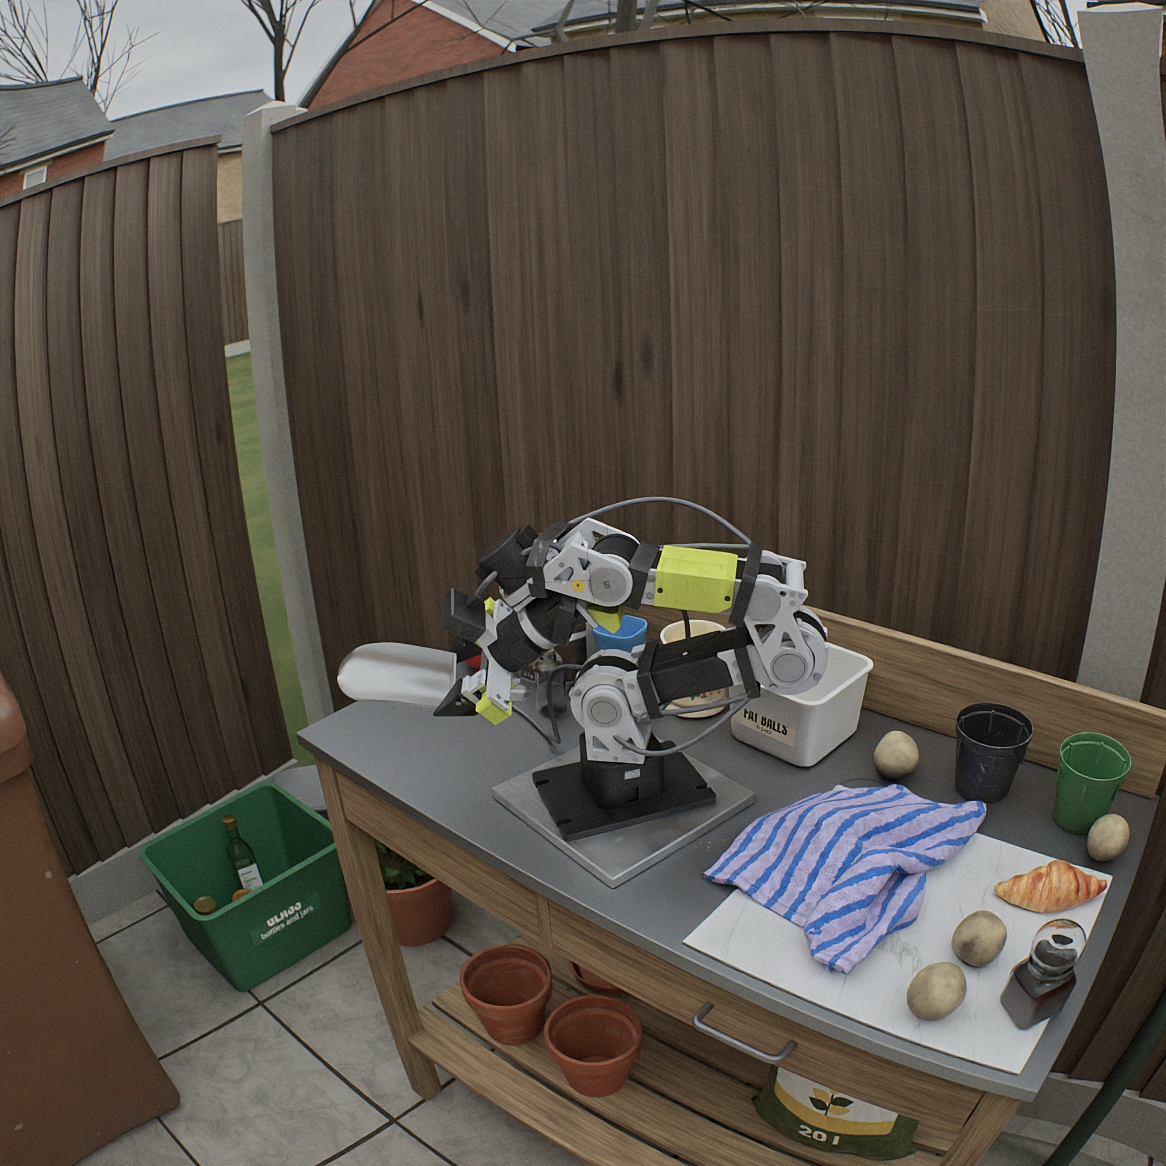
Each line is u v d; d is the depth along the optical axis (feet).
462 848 3.465
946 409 3.631
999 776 3.206
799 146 3.602
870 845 2.958
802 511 4.268
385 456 6.230
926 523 3.863
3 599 5.330
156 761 6.723
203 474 6.546
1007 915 2.683
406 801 3.515
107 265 5.391
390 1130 4.759
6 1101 3.299
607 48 4.033
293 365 6.691
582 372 4.844
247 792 6.751
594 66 4.106
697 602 2.982
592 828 3.217
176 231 5.780
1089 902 2.645
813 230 3.732
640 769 3.285
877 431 3.883
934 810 3.048
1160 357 2.774
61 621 5.786
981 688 3.566
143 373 5.930
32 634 5.586
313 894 6.153
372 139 5.321
